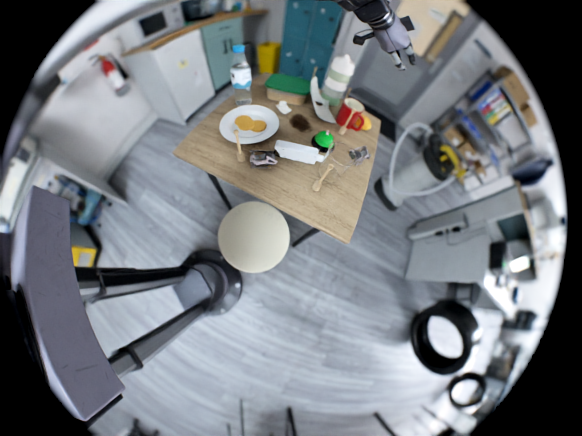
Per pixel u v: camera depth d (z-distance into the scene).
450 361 0.531
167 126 1.290
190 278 0.832
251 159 0.367
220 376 0.787
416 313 1.026
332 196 0.402
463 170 0.572
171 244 1.015
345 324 0.980
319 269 1.074
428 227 0.975
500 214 0.387
